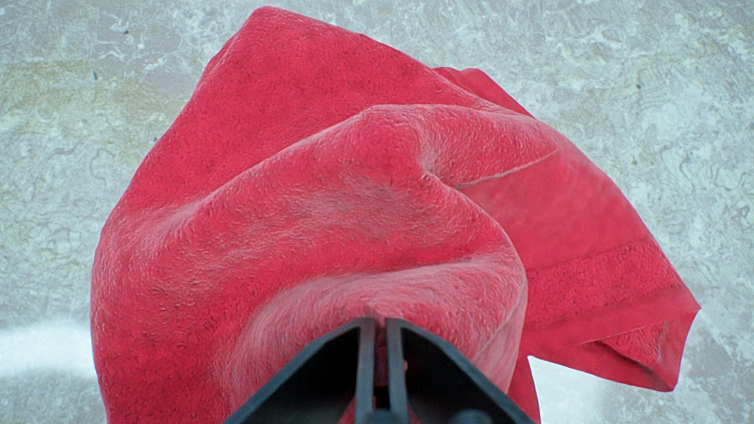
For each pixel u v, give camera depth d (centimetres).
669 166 22.9
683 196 22.6
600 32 24.1
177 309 19.1
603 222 20.4
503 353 15.1
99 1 23.8
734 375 21.1
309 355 9.6
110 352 19.0
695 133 23.2
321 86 21.6
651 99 23.5
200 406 18.9
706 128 23.3
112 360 19.0
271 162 16.8
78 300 21.0
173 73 23.1
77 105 22.7
